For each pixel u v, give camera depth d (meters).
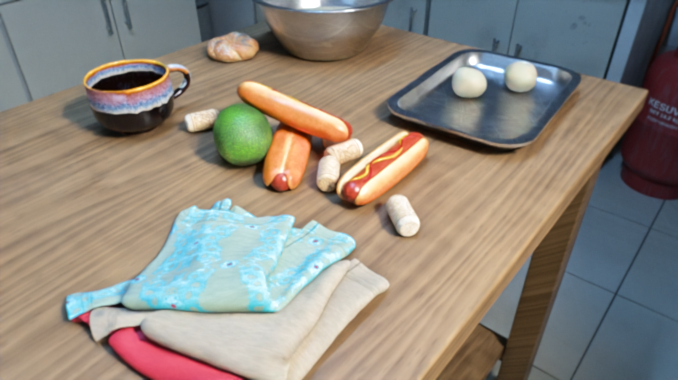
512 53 2.037
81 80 2.294
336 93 0.785
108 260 0.491
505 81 0.775
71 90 0.801
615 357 1.394
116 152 0.650
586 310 1.527
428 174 0.605
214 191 0.581
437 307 0.441
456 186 0.585
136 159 0.637
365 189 0.534
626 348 1.417
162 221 0.538
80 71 2.276
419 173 0.607
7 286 0.464
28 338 0.418
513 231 0.521
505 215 0.542
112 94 0.624
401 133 0.624
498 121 0.706
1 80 2.045
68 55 2.211
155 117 0.662
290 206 0.557
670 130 1.800
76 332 0.422
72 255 0.497
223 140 0.587
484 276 0.470
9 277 0.474
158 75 0.709
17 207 0.559
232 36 0.919
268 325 0.385
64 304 0.447
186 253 0.462
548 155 0.637
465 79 0.738
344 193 0.539
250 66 0.873
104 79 0.695
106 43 2.320
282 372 0.358
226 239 0.474
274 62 0.886
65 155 0.646
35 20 2.060
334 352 0.405
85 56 2.269
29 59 2.096
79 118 0.726
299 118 0.598
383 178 0.551
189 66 0.875
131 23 2.334
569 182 0.589
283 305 0.407
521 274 1.650
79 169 0.619
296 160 0.583
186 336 0.379
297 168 0.576
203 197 0.572
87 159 0.638
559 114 0.724
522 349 1.096
